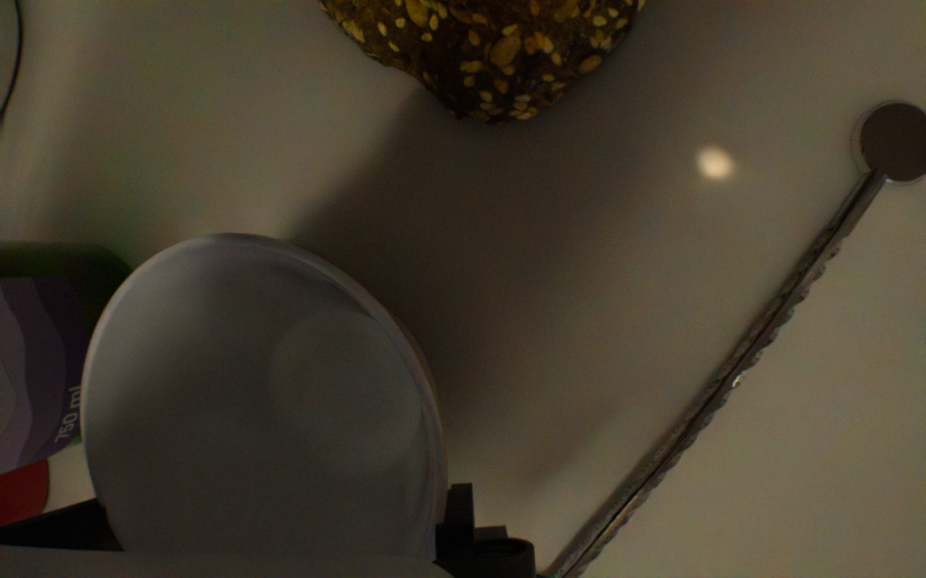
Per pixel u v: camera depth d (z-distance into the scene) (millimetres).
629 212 149
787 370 140
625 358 151
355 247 171
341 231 172
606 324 152
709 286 144
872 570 135
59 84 202
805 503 140
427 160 163
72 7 200
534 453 159
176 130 187
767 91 138
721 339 144
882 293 133
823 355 137
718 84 141
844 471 137
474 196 160
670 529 150
